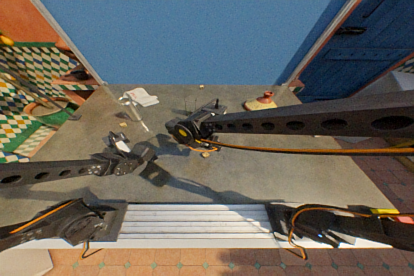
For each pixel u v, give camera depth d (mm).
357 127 97
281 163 586
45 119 1401
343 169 569
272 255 963
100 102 874
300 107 127
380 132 91
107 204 432
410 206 1187
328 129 112
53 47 1251
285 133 141
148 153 384
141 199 483
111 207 426
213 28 700
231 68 914
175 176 542
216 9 631
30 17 1048
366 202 483
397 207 1180
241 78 989
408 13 1021
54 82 1097
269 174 551
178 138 312
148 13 644
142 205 436
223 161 590
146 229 393
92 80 1126
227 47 788
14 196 486
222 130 212
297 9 631
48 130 1759
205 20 669
